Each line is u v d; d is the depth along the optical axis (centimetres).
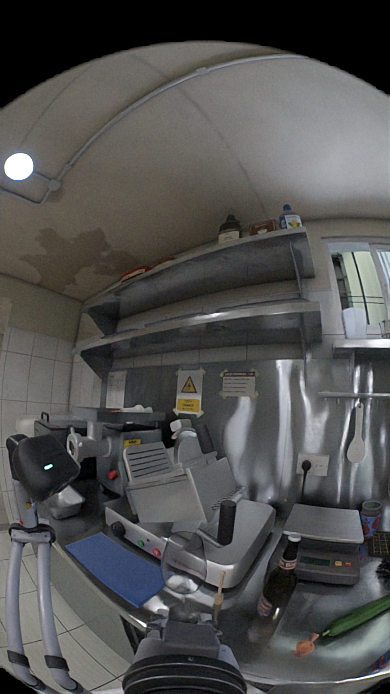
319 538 42.7
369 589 24.0
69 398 180.2
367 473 60.0
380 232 58.5
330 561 36.6
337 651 10.1
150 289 101.7
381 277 63.5
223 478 49.0
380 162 26.4
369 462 60.3
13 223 62.3
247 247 66.1
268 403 84.2
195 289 101.2
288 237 57.0
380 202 47.6
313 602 26.9
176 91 17.0
